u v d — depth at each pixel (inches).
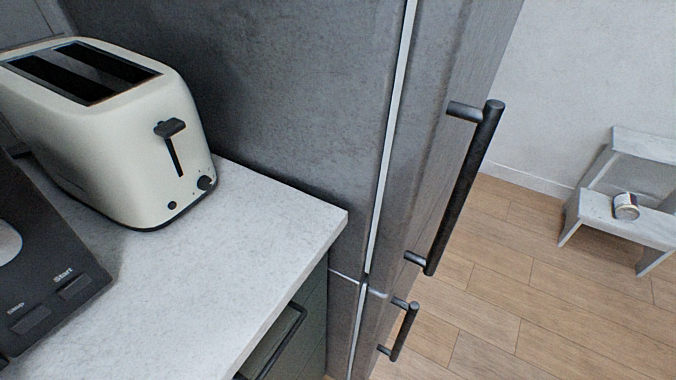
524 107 67.66
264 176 23.12
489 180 79.00
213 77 20.51
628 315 55.60
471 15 12.49
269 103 19.45
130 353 14.58
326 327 35.87
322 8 14.30
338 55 15.30
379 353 46.09
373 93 15.61
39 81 15.83
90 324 15.45
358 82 15.65
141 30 21.20
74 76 16.87
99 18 22.64
